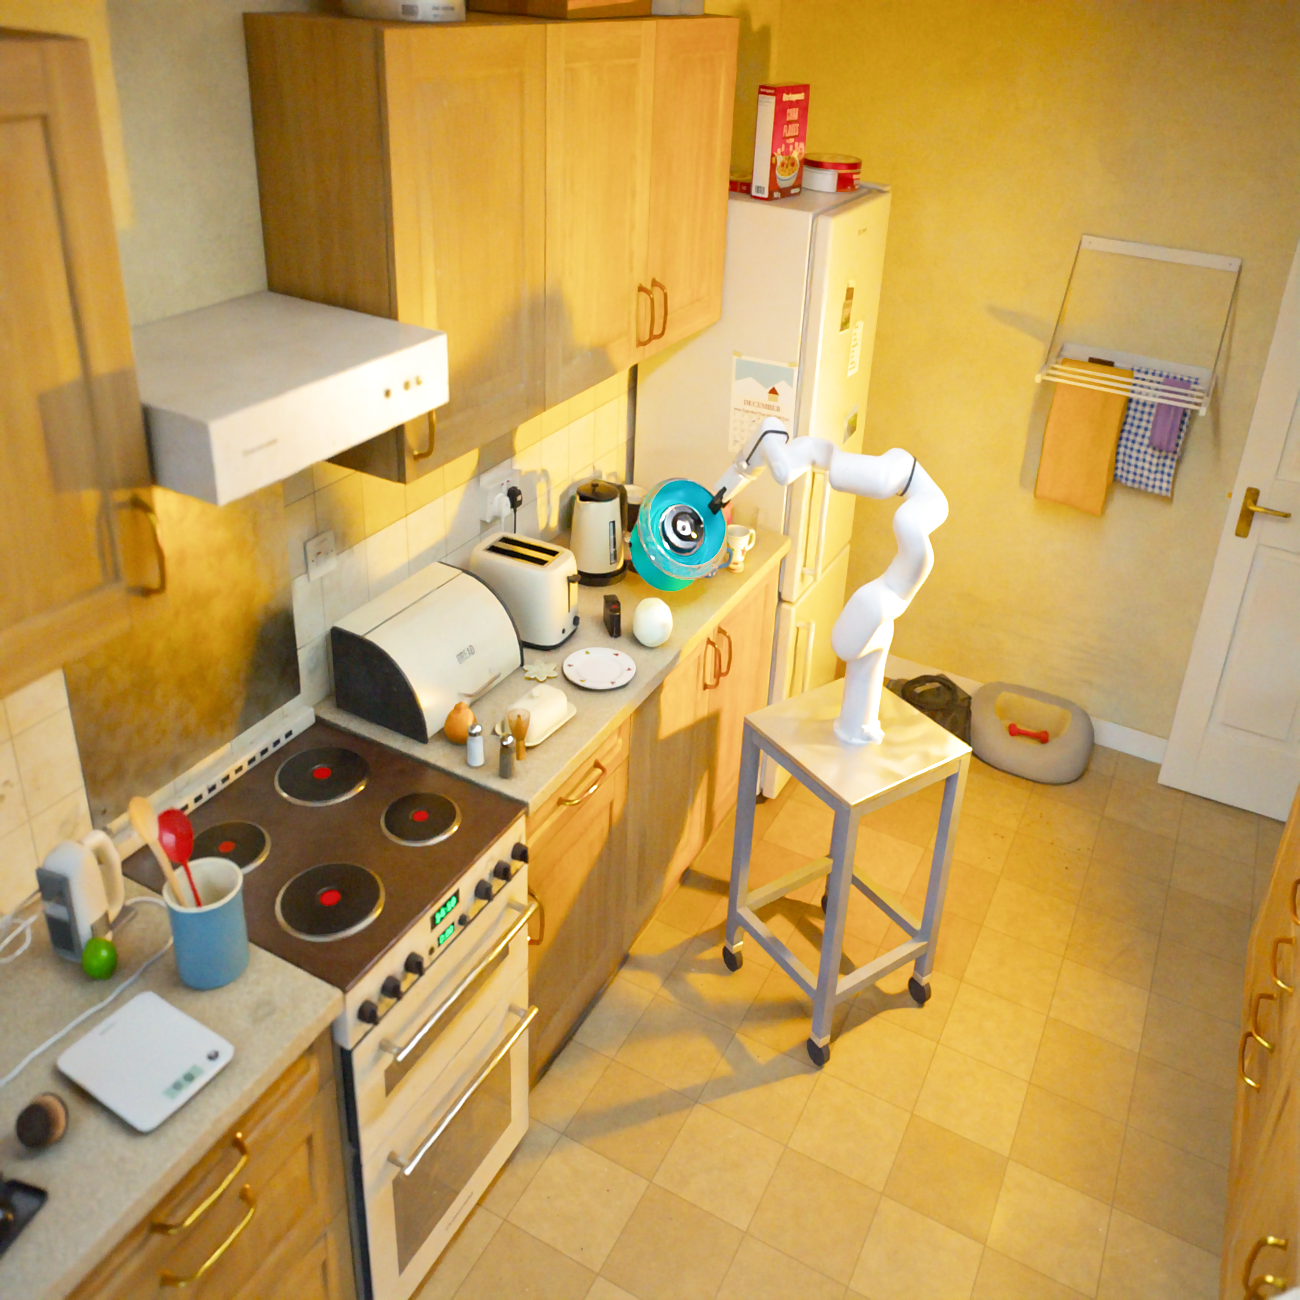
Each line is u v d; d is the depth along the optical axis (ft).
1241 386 12.517
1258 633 12.853
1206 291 12.358
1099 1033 10.617
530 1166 9.116
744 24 12.638
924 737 9.795
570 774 8.328
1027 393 13.593
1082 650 14.357
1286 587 12.558
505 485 10.200
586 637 9.765
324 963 6.547
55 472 5.124
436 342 6.711
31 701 6.488
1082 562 13.979
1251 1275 7.078
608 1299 8.257
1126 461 13.037
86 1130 5.537
